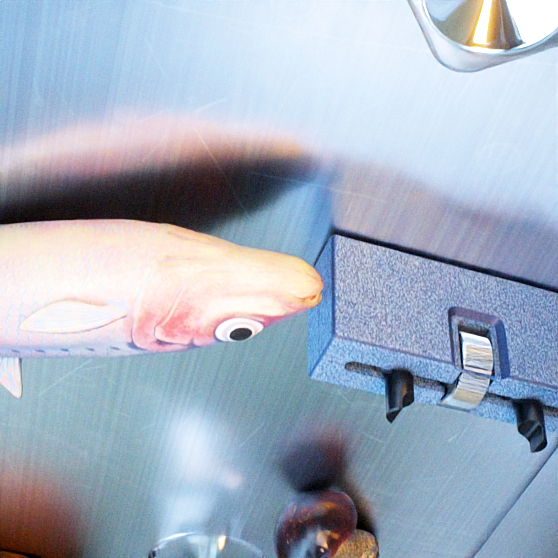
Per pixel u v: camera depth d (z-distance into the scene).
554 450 0.442
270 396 0.418
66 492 0.469
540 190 0.341
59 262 0.326
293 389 0.415
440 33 0.287
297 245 0.360
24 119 0.323
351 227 0.354
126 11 0.296
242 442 0.440
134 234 0.329
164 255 0.324
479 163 0.334
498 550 0.475
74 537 0.497
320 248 0.361
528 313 0.362
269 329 0.390
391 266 0.354
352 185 0.341
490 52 0.291
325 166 0.336
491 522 0.482
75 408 0.425
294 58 0.307
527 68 0.308
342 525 0.440
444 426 0.430
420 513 0.477
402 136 0.327
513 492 0.465
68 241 0.329
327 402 0.420
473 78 0.311
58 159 0.335
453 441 0.438
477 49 0.291
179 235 0.330
